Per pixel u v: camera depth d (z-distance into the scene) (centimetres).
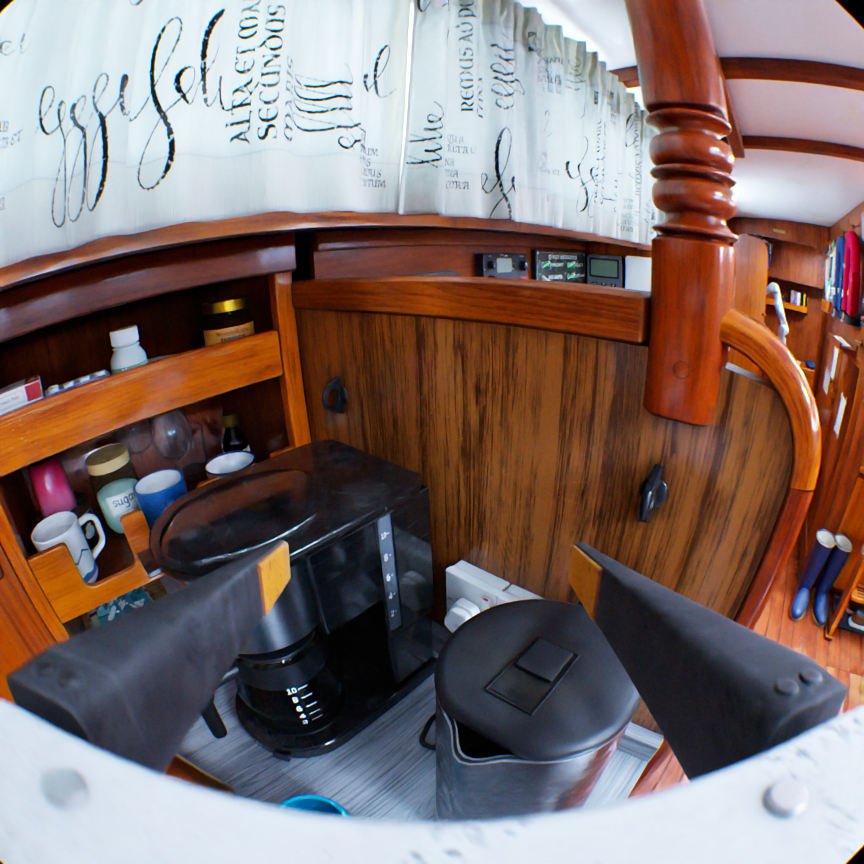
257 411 73.2
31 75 11.4
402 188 37.7
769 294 387.5
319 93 27.7
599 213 68.7
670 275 26.2
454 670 26.3
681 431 30.2
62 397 38.4
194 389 51.6
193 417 80.9
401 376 49.6
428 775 41.4
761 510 26.8
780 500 25.5
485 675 25.6
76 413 40.1
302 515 37.8
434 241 72.4
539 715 22.2
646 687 8.0
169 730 6.2
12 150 13.7
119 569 51.6
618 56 57.8
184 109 20.4
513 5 36.2
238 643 10.1
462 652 27.8
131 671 5.6
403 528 43.8
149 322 69.2
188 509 38.6
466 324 41.2
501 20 37.4
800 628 136.8
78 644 5.5
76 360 60.0
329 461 48.6
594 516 38.1
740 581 29.2
